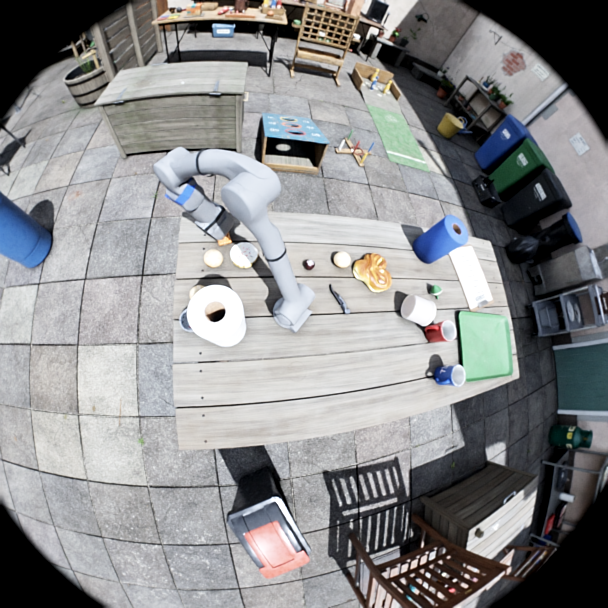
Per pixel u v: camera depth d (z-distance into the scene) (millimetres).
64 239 1257
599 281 1515
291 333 705
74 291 1215
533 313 2180
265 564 701
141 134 1327
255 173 286
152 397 1209
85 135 1459
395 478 1396
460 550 833
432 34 2371
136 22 1119
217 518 1111
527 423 1801
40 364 1051
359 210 1835
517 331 2016
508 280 2161
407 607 527
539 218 2102
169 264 1405
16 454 831
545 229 1974
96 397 1120
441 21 2035
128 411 1154
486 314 893
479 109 2680
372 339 758
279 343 690
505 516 943
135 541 936
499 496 1072
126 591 762
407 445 1470
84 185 1370
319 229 811
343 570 1148
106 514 937
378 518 1300
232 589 970
